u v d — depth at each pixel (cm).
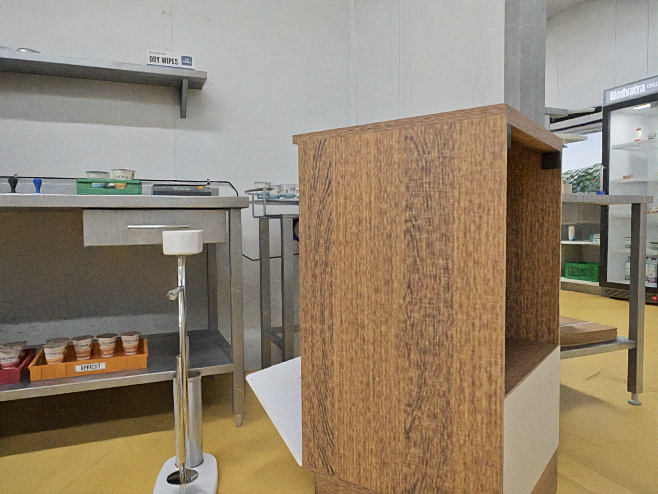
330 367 114.4
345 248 110.2
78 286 216.4
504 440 91.4
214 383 224.9
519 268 135.1
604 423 176.6
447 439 97.5
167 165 228.4
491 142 89.4
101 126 217.0
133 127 222.0
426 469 100.7
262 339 225.8
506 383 99.2
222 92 236.5
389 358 104.7
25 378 159.3
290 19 247.7
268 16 243.3
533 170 131.7
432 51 195.6
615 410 188.5
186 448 134.2
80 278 216.6
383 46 233.0
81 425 179.2
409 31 211.1
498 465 91.6
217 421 181.7
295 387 139.0
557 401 129.5
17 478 142.1
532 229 132.6
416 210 99.1
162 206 159.6
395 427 104.6
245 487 136.1
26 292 208.9
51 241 211.6
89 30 213.4
